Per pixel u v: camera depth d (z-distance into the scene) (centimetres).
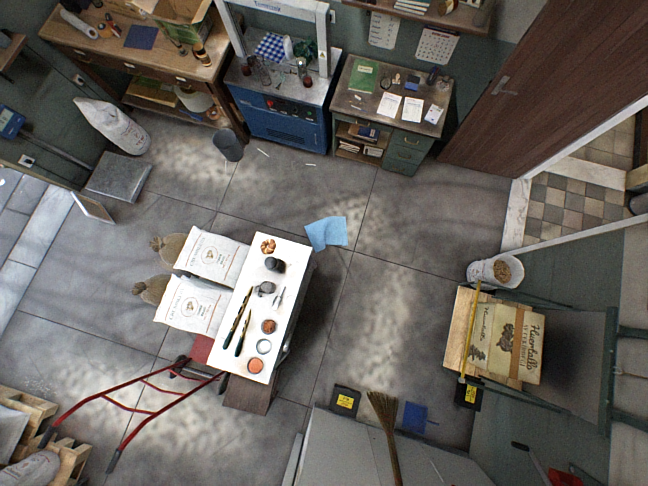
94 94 252.7
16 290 244.1
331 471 141.1
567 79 159.7
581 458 131.7
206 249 188.3
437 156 269.2
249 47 205.9
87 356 231.9
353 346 234.1
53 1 206.0
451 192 265.8
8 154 206.0
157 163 272.2
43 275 247.1
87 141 258.6
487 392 215.1
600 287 147.4
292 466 175.1
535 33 141.0
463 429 220.1
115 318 238.8
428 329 237.3
